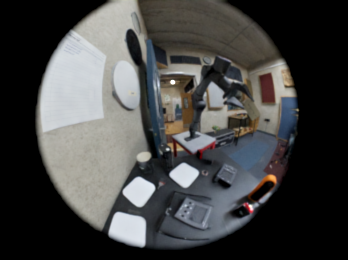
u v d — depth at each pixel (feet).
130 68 1.173
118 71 0.786
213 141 1.710
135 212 0.234
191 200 0.345
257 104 4.139
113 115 0.824
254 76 3.410
